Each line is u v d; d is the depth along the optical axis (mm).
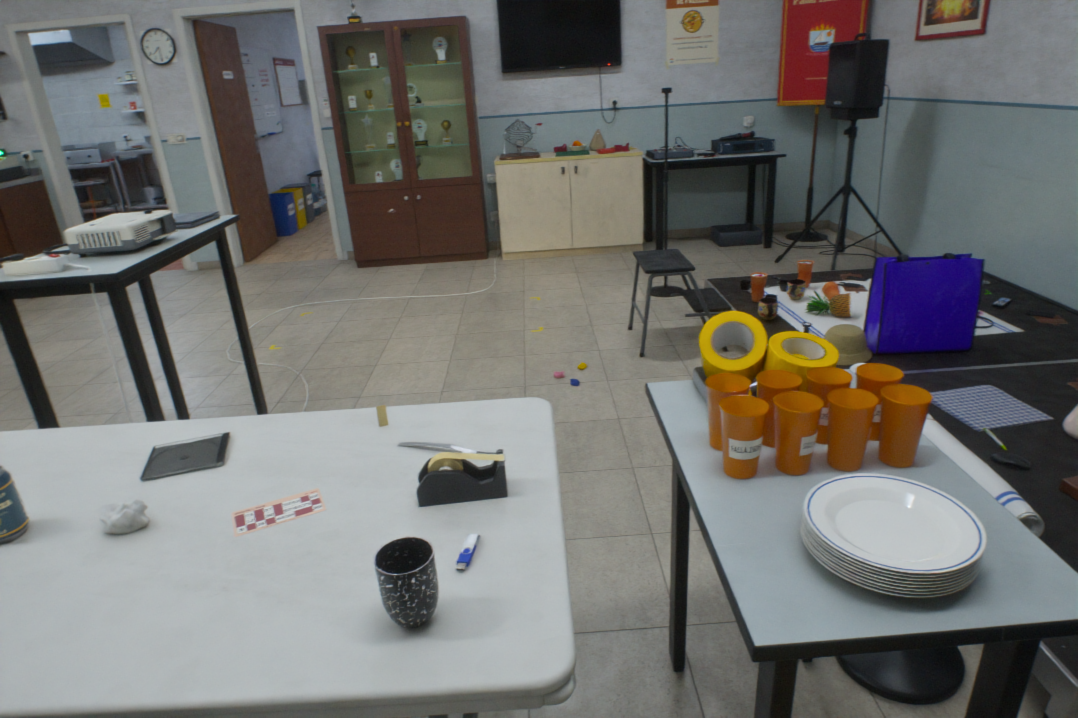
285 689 763
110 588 942
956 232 4168
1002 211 3737
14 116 5468
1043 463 2033
